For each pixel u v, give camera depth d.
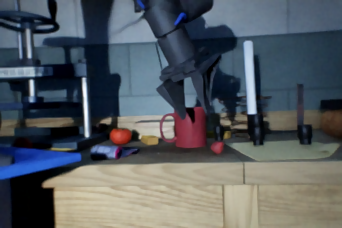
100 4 1.031
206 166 0.453
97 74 1.045
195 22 1.007
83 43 1.043
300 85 0.737
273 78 0.996
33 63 0.697
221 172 0.452
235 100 1.010
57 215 0.519
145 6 0.451
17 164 0.338
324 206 0.481
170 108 1.030
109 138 0.881
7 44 1.066
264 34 0.991
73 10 1.040
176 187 0.499
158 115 0.999
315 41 0.979
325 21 0.973
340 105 0.648
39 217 0.522
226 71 1.007
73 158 0.392
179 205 0.501
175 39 0.451
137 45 1.028
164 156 0.524
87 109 0.701
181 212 0.501
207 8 0.477
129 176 0.464
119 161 0.492
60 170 0.473
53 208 0.519
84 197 0.514
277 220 0.488
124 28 1.028
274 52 0.991
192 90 1.020
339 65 0.977
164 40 0.455
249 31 0.994
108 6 1.029
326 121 0.698
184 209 0.500
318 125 0.958
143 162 0.474
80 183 0.471
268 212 0.489
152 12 0.437
